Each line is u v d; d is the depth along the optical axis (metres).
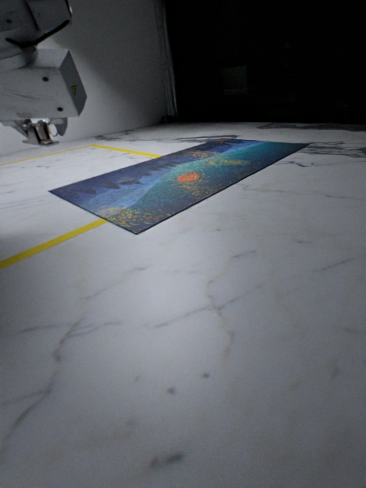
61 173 0.604
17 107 0.350
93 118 1.122
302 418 0.131
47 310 0.213
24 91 0.338
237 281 0.226
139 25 1.285
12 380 0.161
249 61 1.957
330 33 8.309
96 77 1.133
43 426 0.137
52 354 0.176
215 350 0.169
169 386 0.151
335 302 0.196
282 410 0.135
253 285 0.220
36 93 0.343
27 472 0.121
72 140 1.062
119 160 0.676
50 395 0.151
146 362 0.165
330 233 0.283
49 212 0.399
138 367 0.162
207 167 0.547
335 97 1.824
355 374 0.148
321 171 0.470
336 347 0.164
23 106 0.351
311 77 8.776
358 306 0.191
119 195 0.437
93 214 0.379
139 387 0.151
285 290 0.212
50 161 0.733
